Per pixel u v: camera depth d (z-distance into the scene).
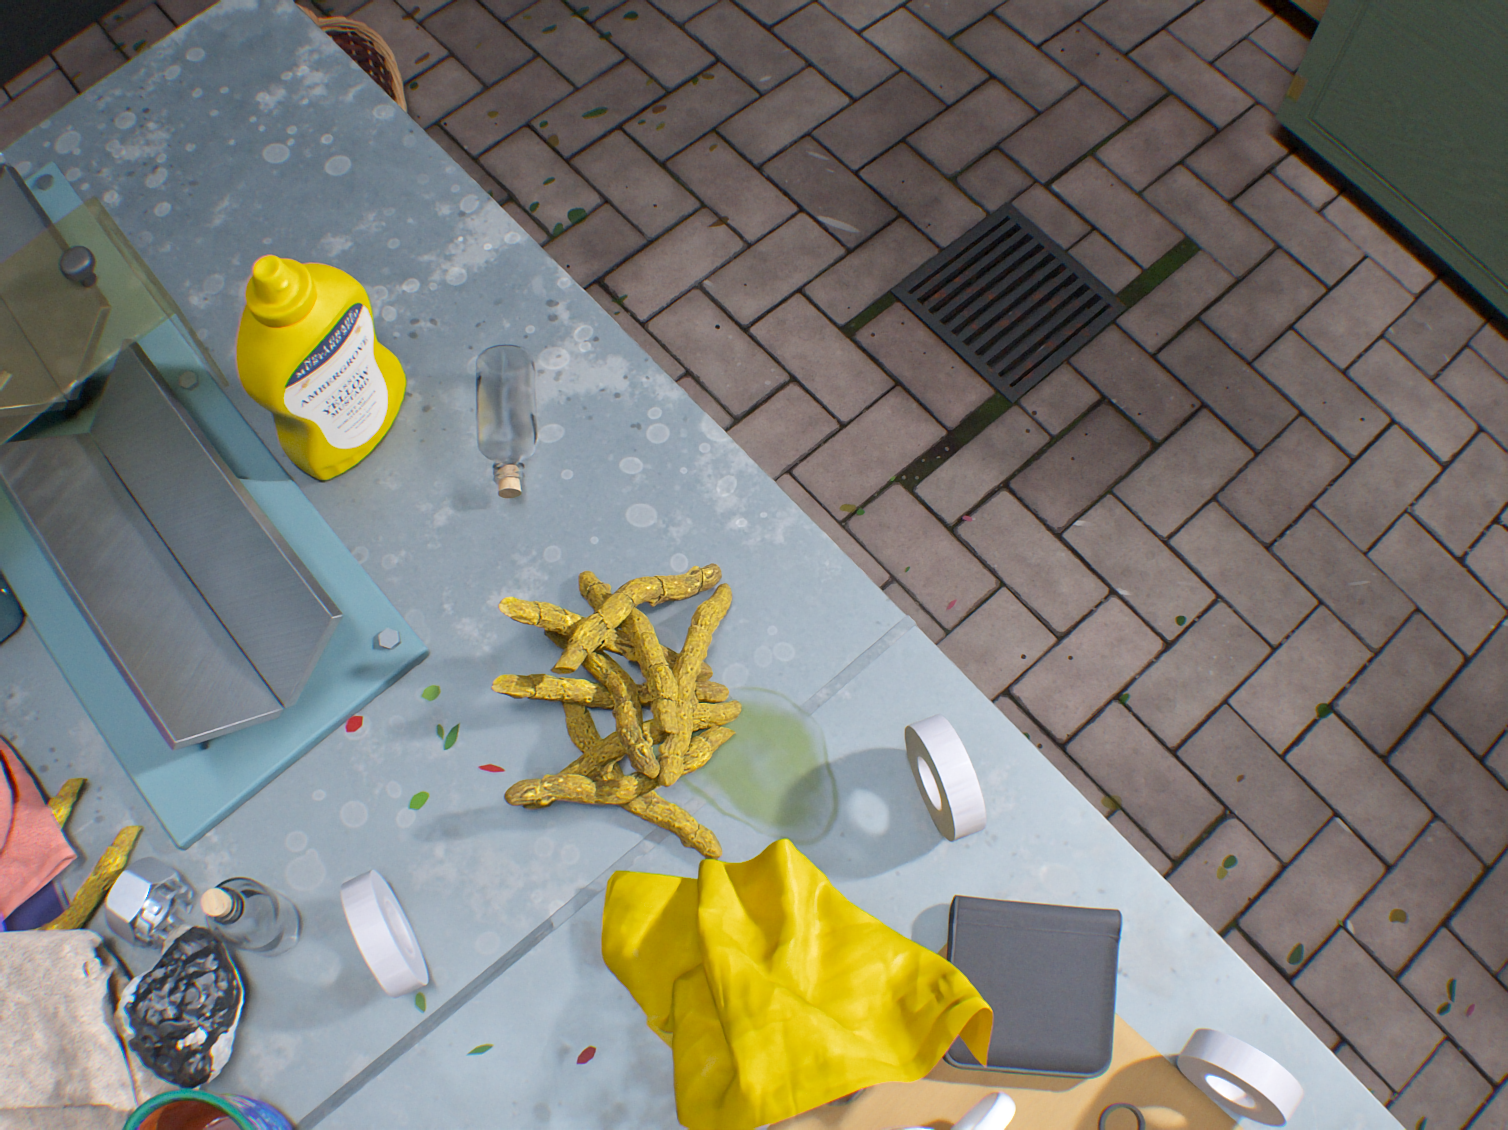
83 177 1.005
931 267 2.030
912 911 0.797
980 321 1.996
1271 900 1.677
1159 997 0.776
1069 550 1.861
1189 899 1.679
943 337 1.984
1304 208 2.082
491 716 0.842
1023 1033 0.749
